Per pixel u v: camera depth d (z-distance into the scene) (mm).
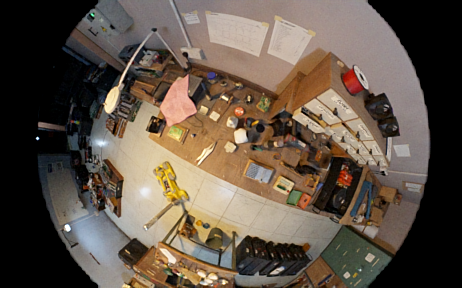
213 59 671
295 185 790
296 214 1540
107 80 1405
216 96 816
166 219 1543
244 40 417
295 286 1222
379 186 695
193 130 810
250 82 765
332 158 785
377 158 236
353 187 692
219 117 803
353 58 181
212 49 563
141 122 1614
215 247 1255
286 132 795
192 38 489
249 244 1359
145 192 1564
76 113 1174
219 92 822
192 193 1565
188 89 717
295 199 782
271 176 783
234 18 293
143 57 626
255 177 723
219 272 695
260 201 1557
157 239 1517
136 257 1005
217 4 225
